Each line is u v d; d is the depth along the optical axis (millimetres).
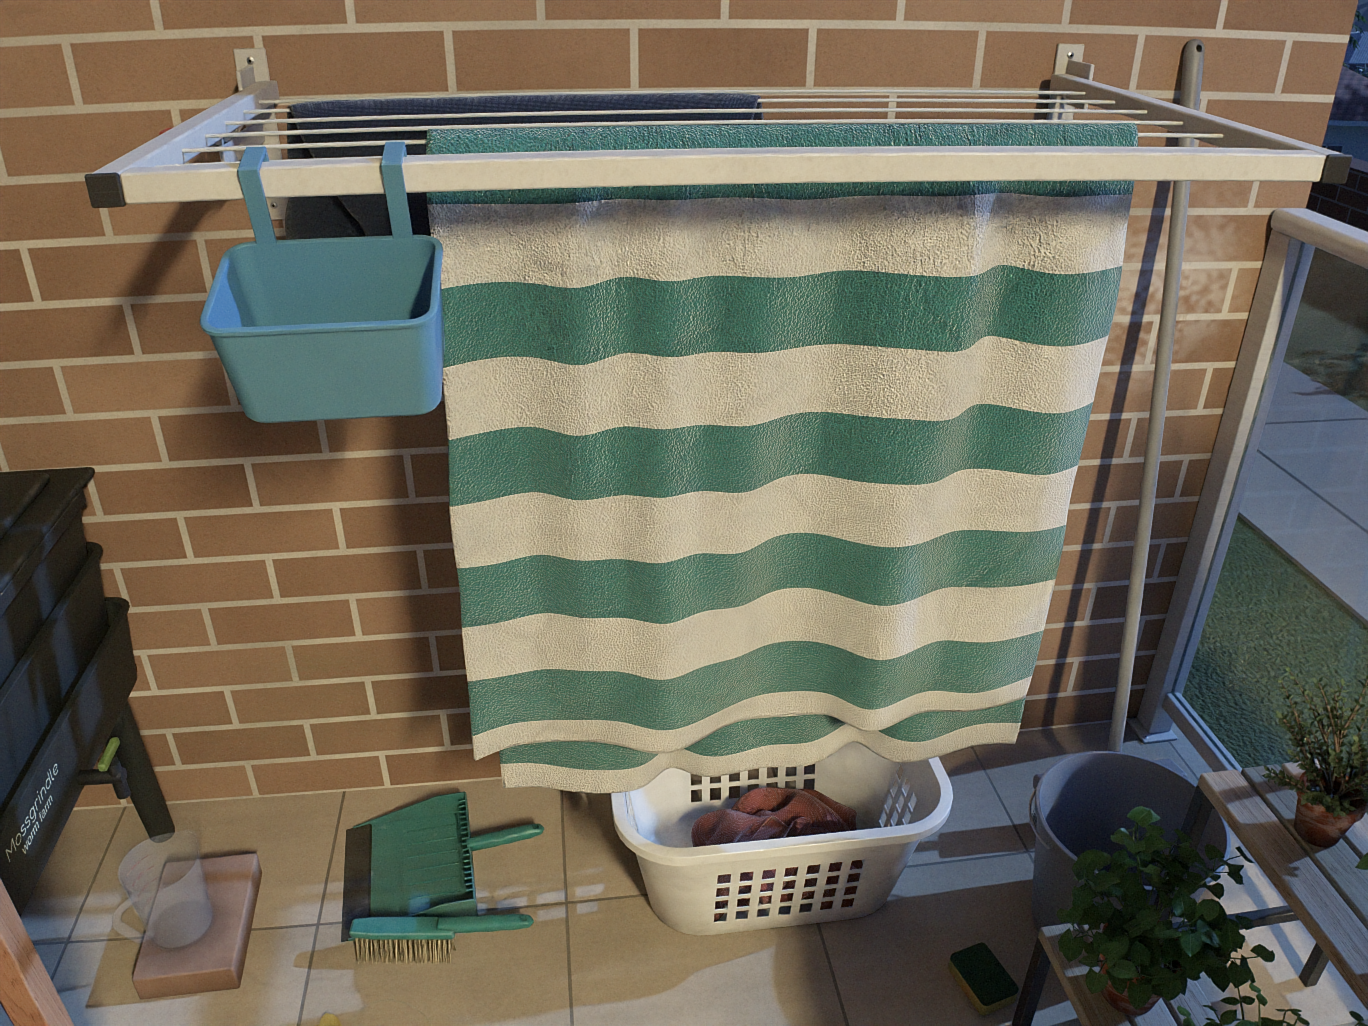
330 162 800
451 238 964
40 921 1601
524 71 1329
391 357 779
